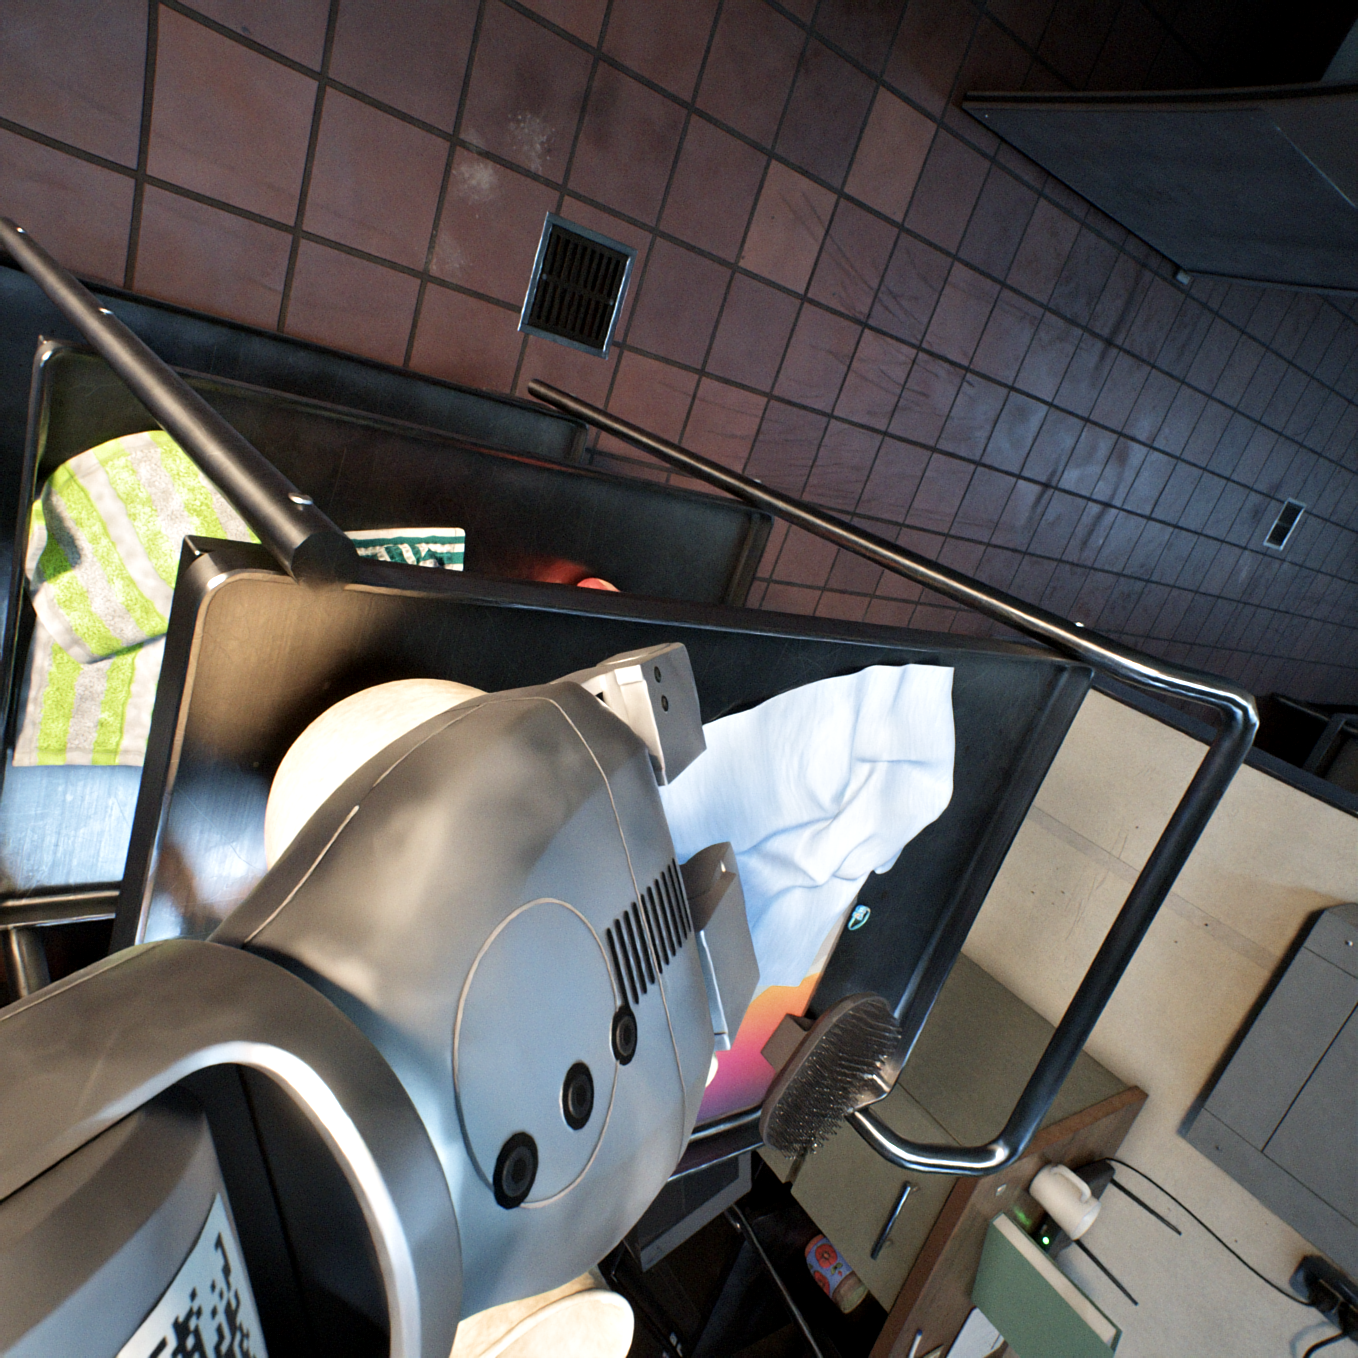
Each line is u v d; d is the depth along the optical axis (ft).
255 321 3.723
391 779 0.454
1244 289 7.572
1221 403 8.138
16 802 2.221
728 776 1.738
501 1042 0.400
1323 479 9.934
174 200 3.424
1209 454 8.403
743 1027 2.202
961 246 5.667
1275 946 6.154
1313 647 11.917
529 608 1.278
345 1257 0.368
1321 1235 5.571
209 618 1.120
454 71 3.749
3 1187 0.247
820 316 5.288
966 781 2.326
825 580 6.270
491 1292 0.396
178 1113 0.288
